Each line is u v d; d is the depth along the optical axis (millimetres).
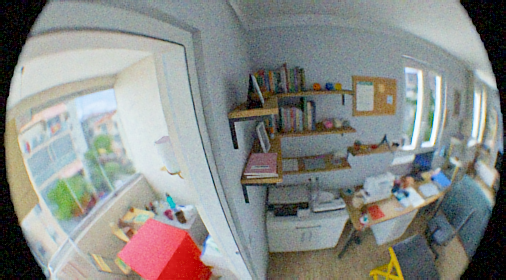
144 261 789
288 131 1278
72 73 653
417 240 649
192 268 1091
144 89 1538
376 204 1217
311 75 1281
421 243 587
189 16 309
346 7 753
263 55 1274
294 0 766
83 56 569
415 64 1001
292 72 1101
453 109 915
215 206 549
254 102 821
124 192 1625
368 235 1488
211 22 455
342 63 1186
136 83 1520
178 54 360
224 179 566
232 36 739
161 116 1640
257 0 765
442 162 1263
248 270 777
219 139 517
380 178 1207
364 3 609
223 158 540
